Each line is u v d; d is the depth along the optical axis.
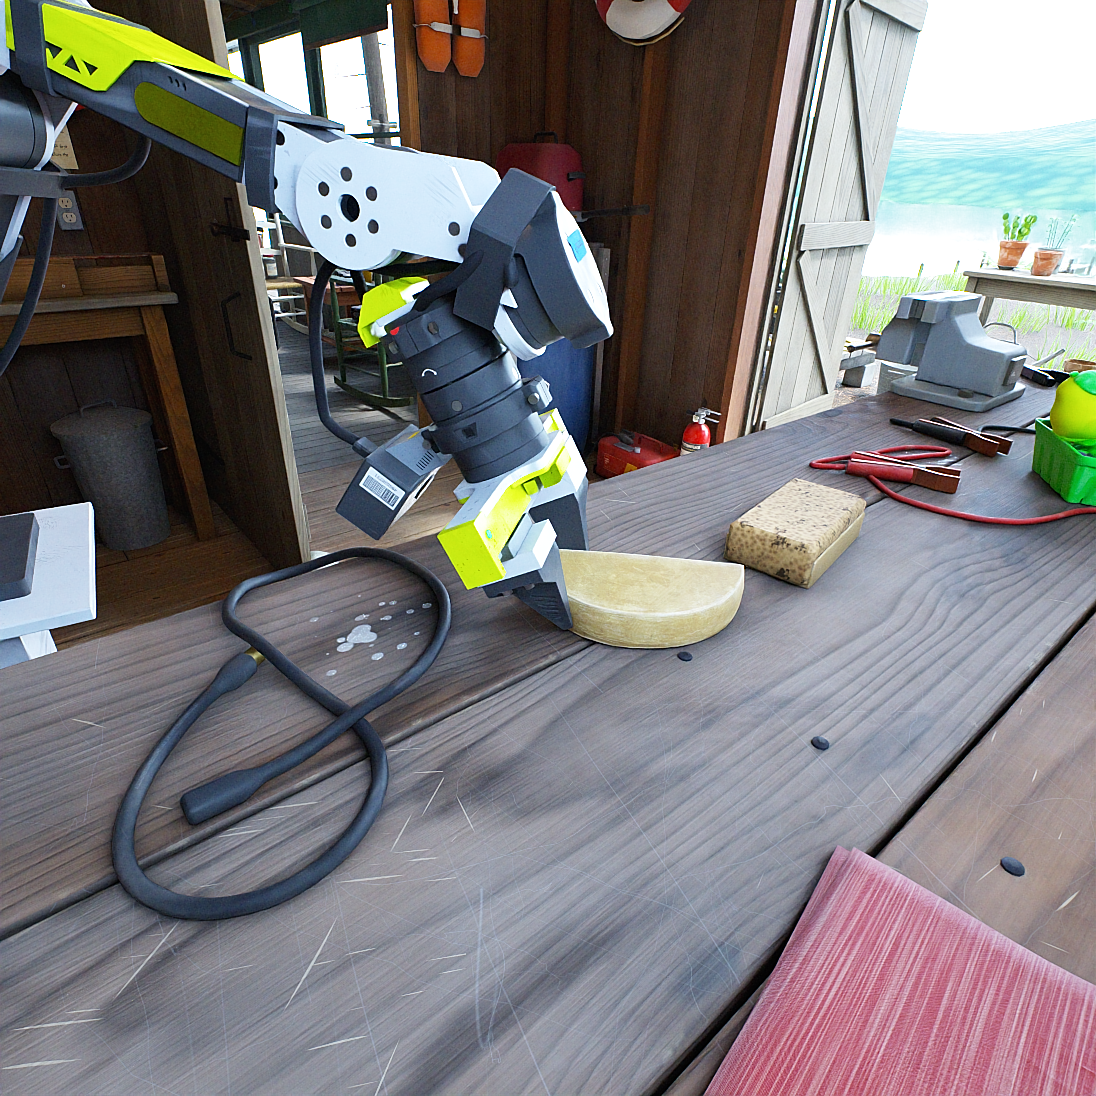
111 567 2.178
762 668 0.395
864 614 0.449
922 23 2.536
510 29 2.710
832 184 2.507
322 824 0.290
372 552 0.488
